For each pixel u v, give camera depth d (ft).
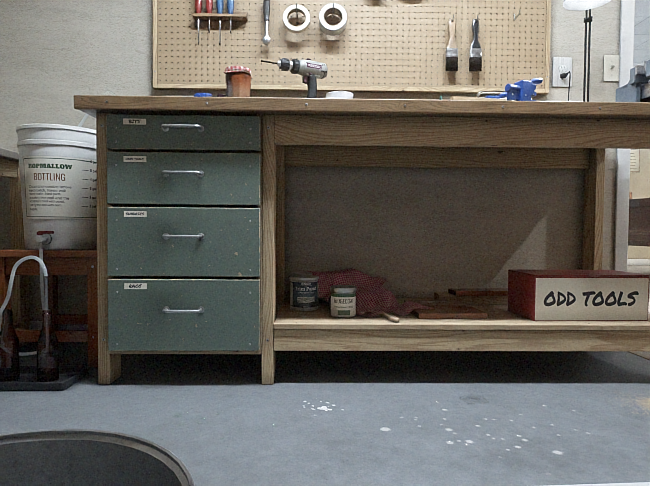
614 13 6.795
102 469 1.211
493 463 3.322
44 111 6.682
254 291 4.841
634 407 4.395
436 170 6.819
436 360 5.923
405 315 5.455
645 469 3.254
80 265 5.494
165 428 3.860
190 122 4.772
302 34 6.645
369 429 3.870
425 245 6.852
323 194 6.799
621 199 6.840
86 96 4.627
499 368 5.601
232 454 3.425
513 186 6.849
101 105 4.633
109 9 6.654
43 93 6.674
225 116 4.777
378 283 6.257
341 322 5.020
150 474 1.142
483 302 6.299
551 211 6.872
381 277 6.855
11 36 6.639
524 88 5.114
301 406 4.359
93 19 6.654
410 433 3.800
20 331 5.505
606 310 5.205
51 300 6.488
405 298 6.795
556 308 5.173
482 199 6.846
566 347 5.005
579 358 6.065
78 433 1.232
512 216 6.863
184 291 4.827
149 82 6.698
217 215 4.808
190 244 4.812
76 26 6.652
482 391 4.800
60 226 5.483
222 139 4.784
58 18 6.644
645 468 3.268
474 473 3.183
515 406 4.398
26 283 6.529
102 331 4.902
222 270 4.827
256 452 3.458
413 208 6.831
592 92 6.827
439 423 4.000
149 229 4.799
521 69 6.707
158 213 4.796
